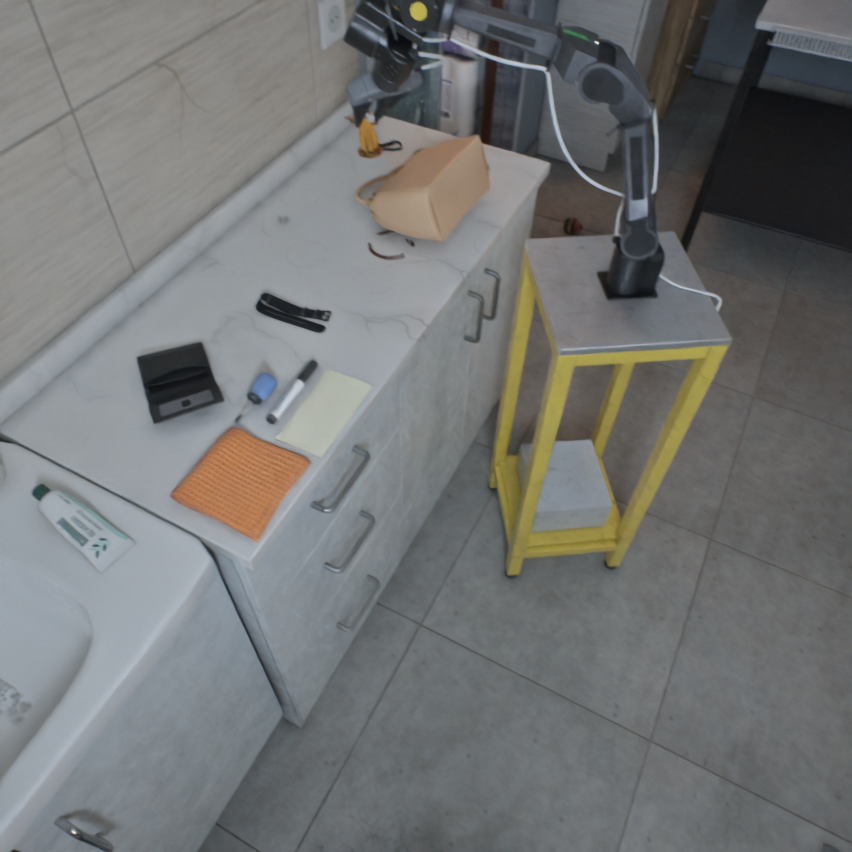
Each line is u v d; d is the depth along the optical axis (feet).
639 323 4.072
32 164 3.256
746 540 6.428
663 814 5.019
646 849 4.881
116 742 3.051
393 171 4.626
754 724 5.414
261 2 4.197
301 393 3.735
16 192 3.237
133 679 2.853
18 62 3.019
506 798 5.070
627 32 8.785
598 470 5.887
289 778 5.134
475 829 4.944
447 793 5.085
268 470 3.375
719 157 7.783
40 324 3.633
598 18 8.829
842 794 5.115
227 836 4.898
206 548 3.277
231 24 4.046
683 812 5.028
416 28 3.253
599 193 9.900
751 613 5.984
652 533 6.463
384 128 5.464
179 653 3.265
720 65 11.893
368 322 4.086
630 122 3.426
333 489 3.887
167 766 3.609
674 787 5.130
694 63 10.706
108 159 3.628
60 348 3.734
